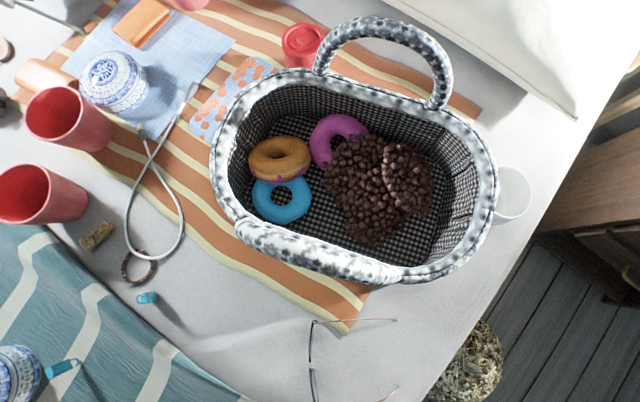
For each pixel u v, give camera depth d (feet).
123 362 1.587
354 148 1.504
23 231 1.594
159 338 1.501
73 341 1.608
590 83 1.576
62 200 1.523
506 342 3.371
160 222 1.735
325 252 0.847
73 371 1.582
